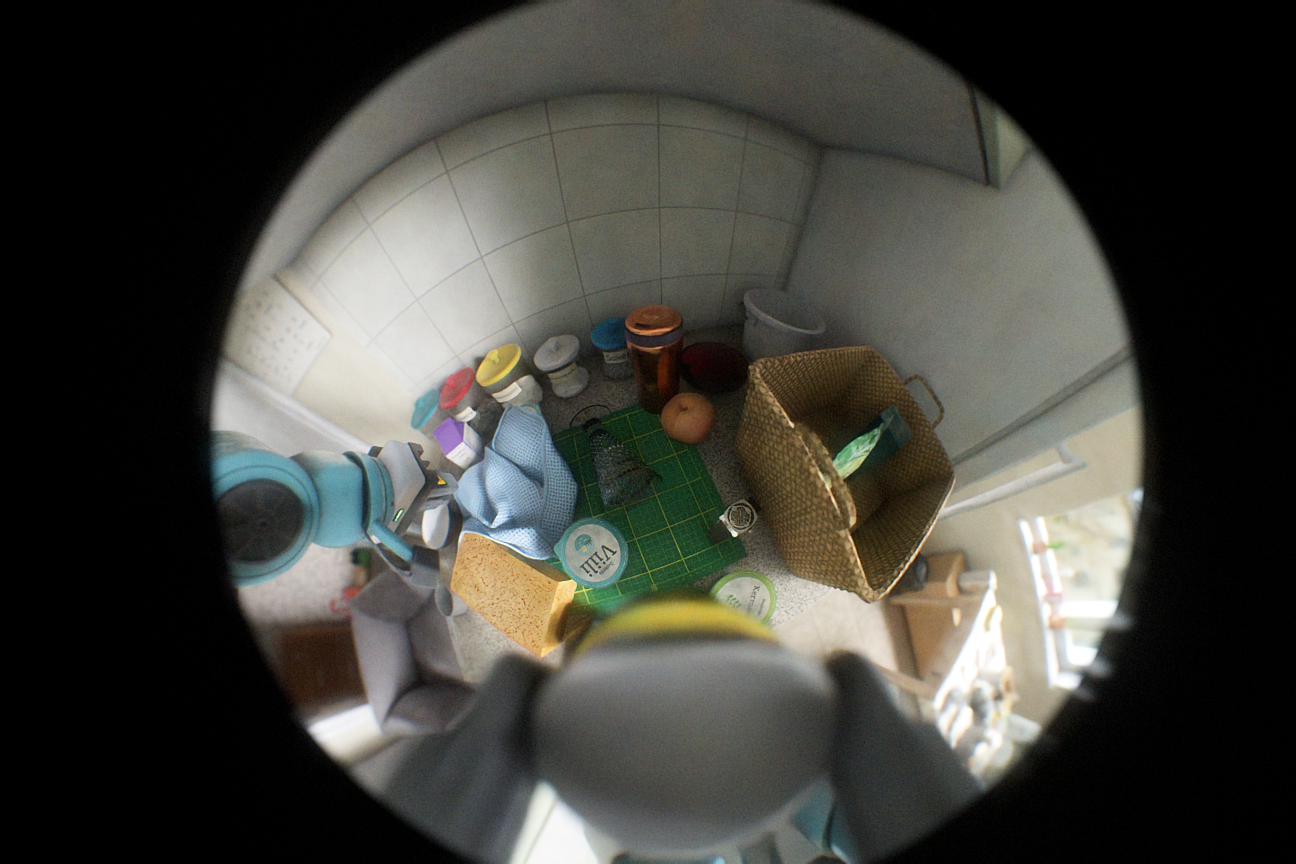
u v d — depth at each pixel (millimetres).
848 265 255
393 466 78
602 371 439
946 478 169
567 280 289
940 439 203
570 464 340
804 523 203
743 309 488
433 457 436
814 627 839
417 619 354
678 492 325
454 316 218
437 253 118
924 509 164
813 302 391
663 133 105
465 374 286
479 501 257
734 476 341
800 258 351
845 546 135
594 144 99
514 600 183
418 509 111
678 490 326
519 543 231
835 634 791
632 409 390
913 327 196
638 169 154
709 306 454
